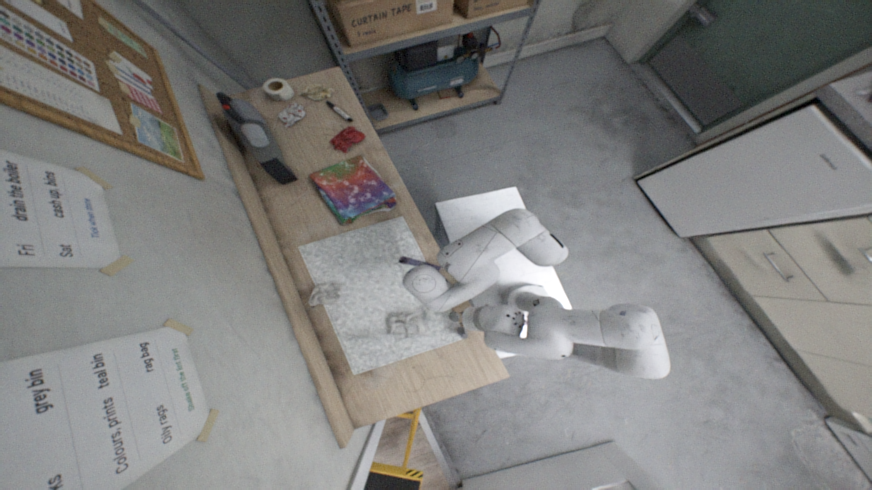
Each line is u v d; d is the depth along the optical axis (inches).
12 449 9.03
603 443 55.89
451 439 56.28
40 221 12.72
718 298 62.32
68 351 11.42
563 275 63.80
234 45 50.47
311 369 26.12
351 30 42.20
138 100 22.38
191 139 27.21
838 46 47.41
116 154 18.38
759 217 47.55
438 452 55.66
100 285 13.75
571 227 66.45
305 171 33.87
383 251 31.29
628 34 73.45
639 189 68.58
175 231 19.75
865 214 39.00
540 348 18.23
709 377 58.56
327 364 28.65
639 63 77.33
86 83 18.50
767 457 55.10
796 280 48.27
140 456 11.88
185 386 15.03
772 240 48.62
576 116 73.54
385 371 28.54
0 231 11.32
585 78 76.31
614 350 19.68
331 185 32.62
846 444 54.41
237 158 32.91
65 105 16.35
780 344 58.49
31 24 16.94
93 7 22.97
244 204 30.04
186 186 23.17
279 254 30.79
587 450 54.78
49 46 17.30
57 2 19.69
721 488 53.95
